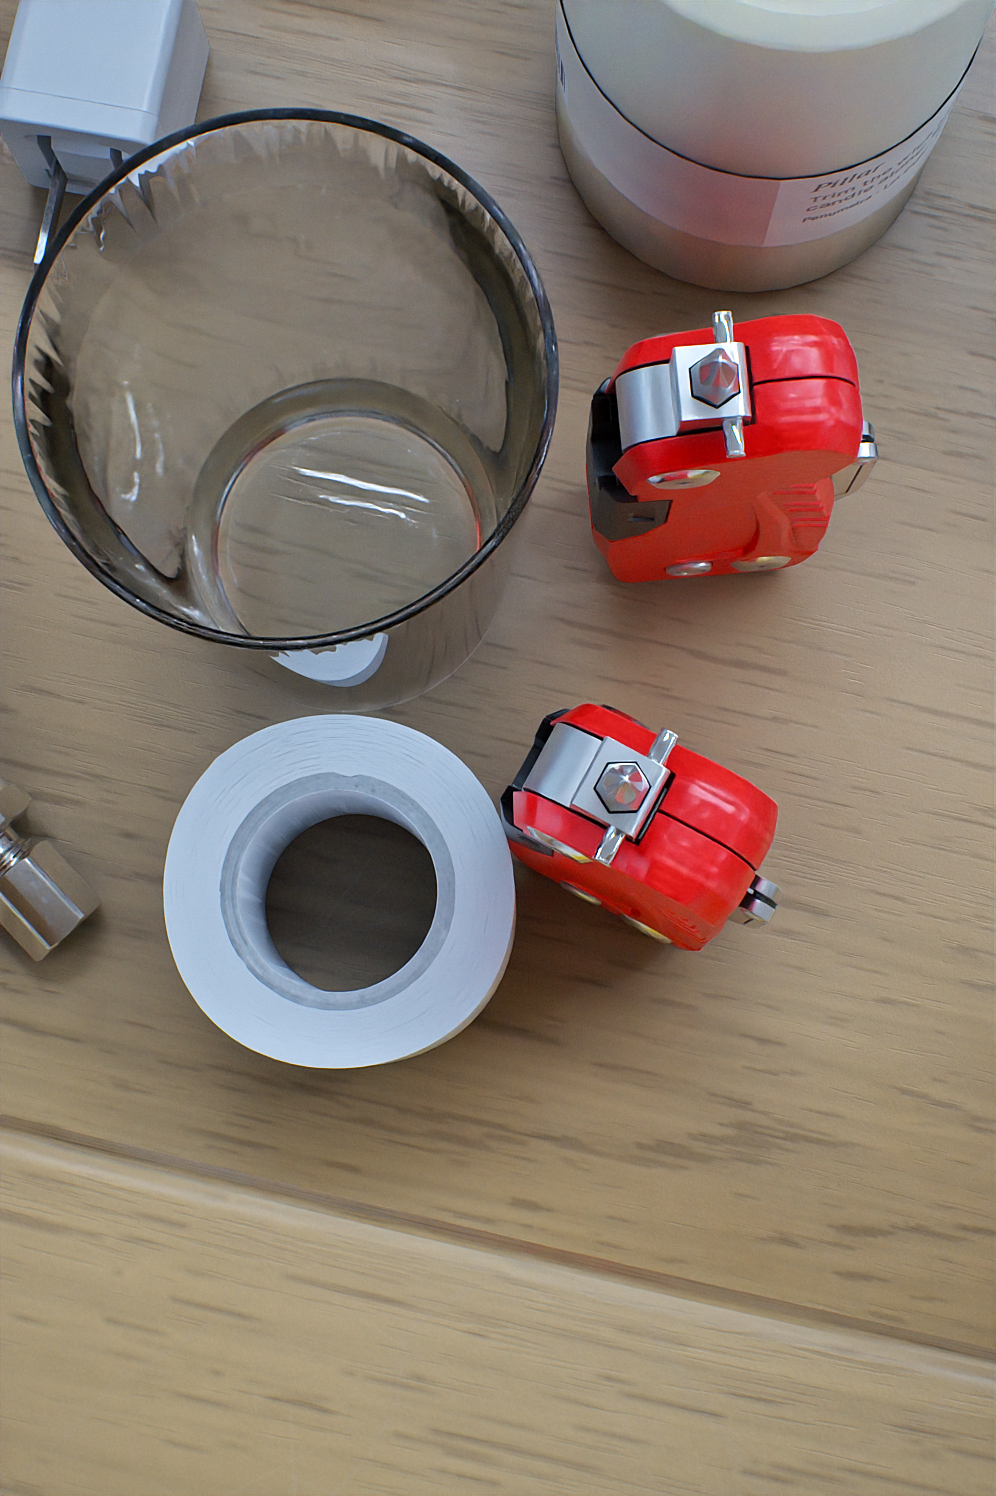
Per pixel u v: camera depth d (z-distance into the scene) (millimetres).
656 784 419
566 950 535
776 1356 292
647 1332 292
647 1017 534
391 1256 293
